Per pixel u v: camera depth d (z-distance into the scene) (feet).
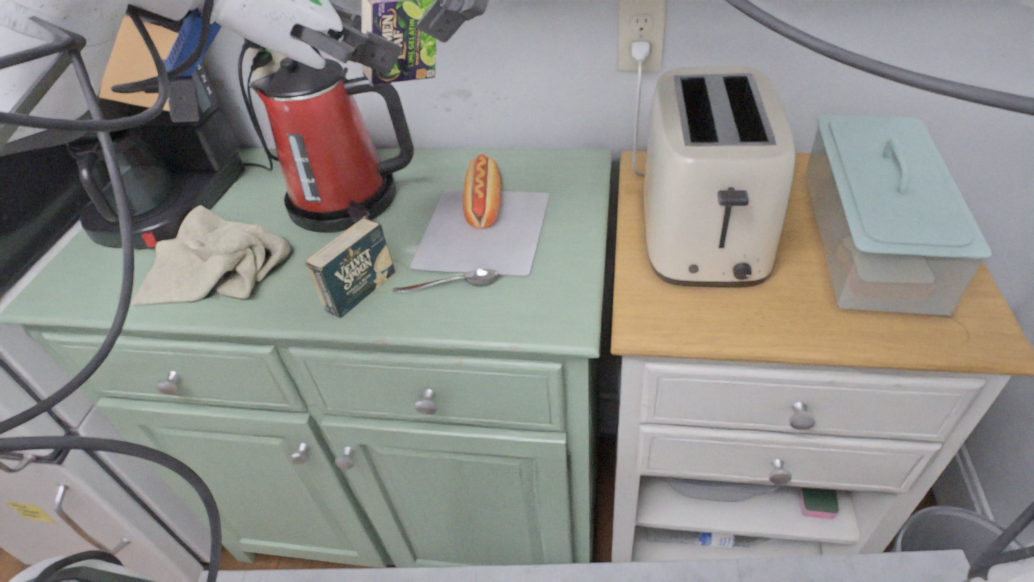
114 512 3.941
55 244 3.505
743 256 2.600
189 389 3.238
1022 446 3.974
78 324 2.935
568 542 3.797
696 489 3.656
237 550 4.860
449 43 3.373
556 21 3.213
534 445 3.096
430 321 2.746
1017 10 2.867
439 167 3.615
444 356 2.788
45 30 1.280
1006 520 4.099
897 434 2.745
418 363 2.810
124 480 4.046
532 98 3.530
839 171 2.713
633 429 3.049
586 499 3.523
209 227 3.275
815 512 3.786
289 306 2.887
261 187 3.621
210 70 3.683
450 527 3.905
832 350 2.456
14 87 1.349
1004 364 2.347
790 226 3.002
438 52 3.417
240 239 2.929
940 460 2.889
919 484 3.045
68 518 3.741
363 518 4.058
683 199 2.462
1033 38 2.939
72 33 1.295
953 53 3.042
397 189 3.491
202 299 2.970
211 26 1.790
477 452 3.216
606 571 2.532
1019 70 3.049
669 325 2.618
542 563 4.128
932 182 2.590
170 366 3.113
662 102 2.691
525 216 3.204
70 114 1.480
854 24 3.018
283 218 3.384
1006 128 3.260
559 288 2.828
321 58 1.872
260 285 3.008
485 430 3.135
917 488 3.071
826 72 3.198
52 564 1.324
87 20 1.311
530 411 2.946
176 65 1.813
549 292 2.815
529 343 2.610
